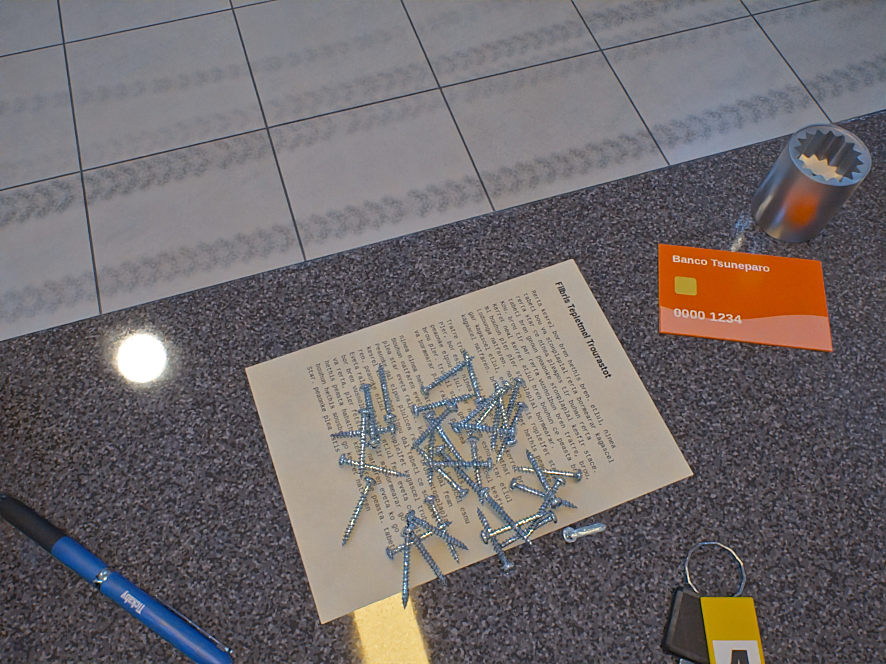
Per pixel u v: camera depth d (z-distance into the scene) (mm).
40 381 352
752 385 354
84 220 1513
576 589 311
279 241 1494
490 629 304
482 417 340
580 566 315
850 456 339
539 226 395
